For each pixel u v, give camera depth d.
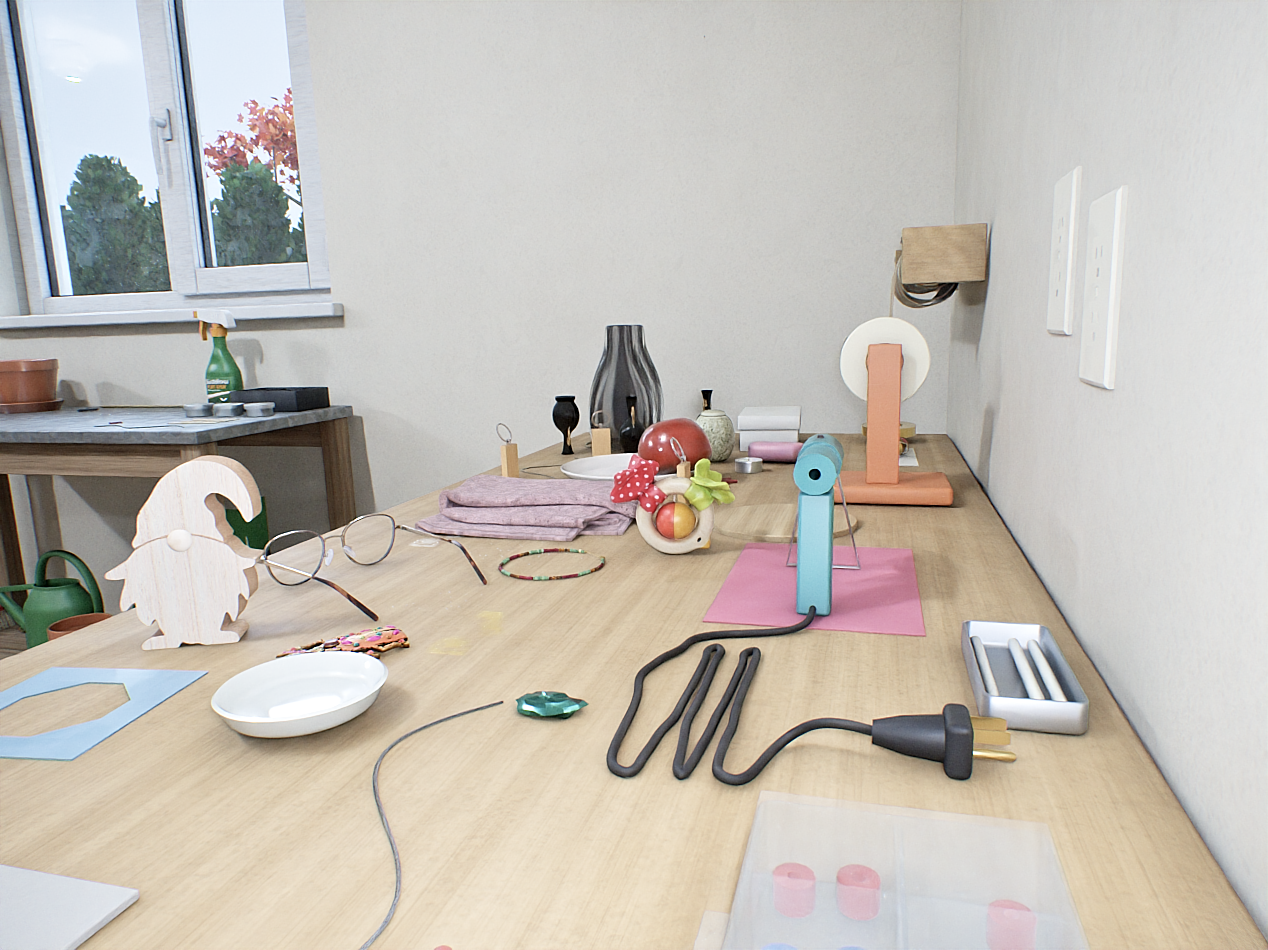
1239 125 0.331
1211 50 0.360
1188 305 0.381
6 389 1.966
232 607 0.580
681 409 1.752
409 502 1.051
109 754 0.431
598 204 1.721
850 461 1.256
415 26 1.755
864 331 0.952
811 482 0.593
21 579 2.259
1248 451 0.317
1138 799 0.364
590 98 1.687
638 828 0.354
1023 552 0.779
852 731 0.432
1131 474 0.460
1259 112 0.314
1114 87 0.508
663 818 0.361
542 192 1.747
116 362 2.115
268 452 2.042
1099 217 0.516
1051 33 0.698
